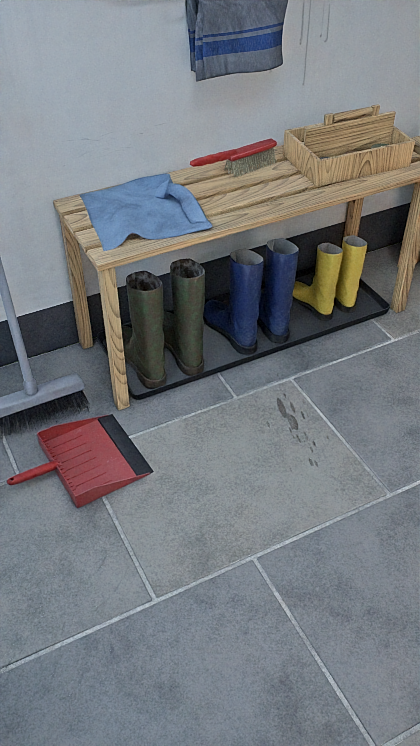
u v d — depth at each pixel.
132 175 1.985
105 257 1.721
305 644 1.552
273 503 1.818
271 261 2.072
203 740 1.410
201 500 1.825
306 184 1.975
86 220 1.840
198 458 1.923
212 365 2.179
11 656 1.531
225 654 1.535
